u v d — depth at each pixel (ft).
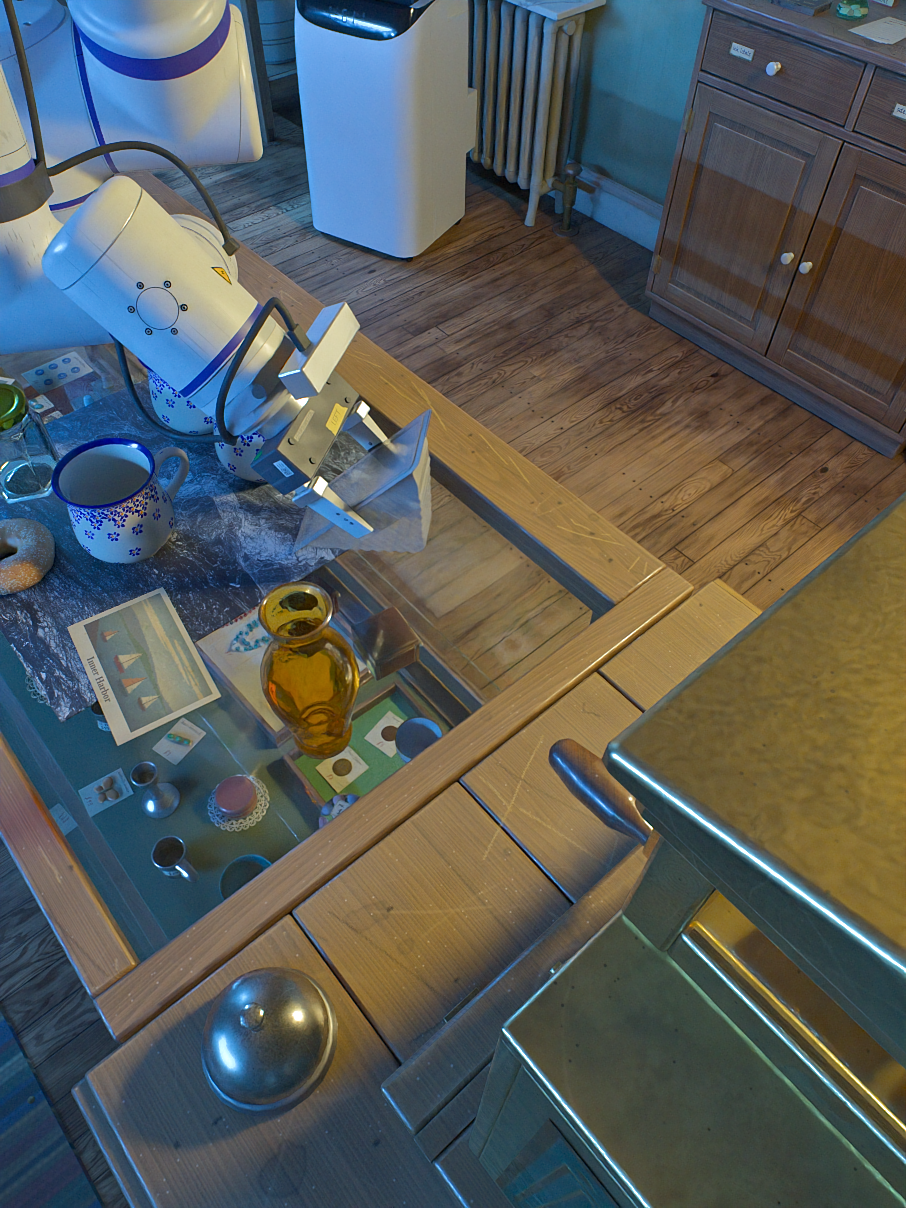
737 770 0.434
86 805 4.010
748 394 7.898
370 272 9.100
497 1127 0.935
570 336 8.427
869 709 0.450
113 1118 1.734
